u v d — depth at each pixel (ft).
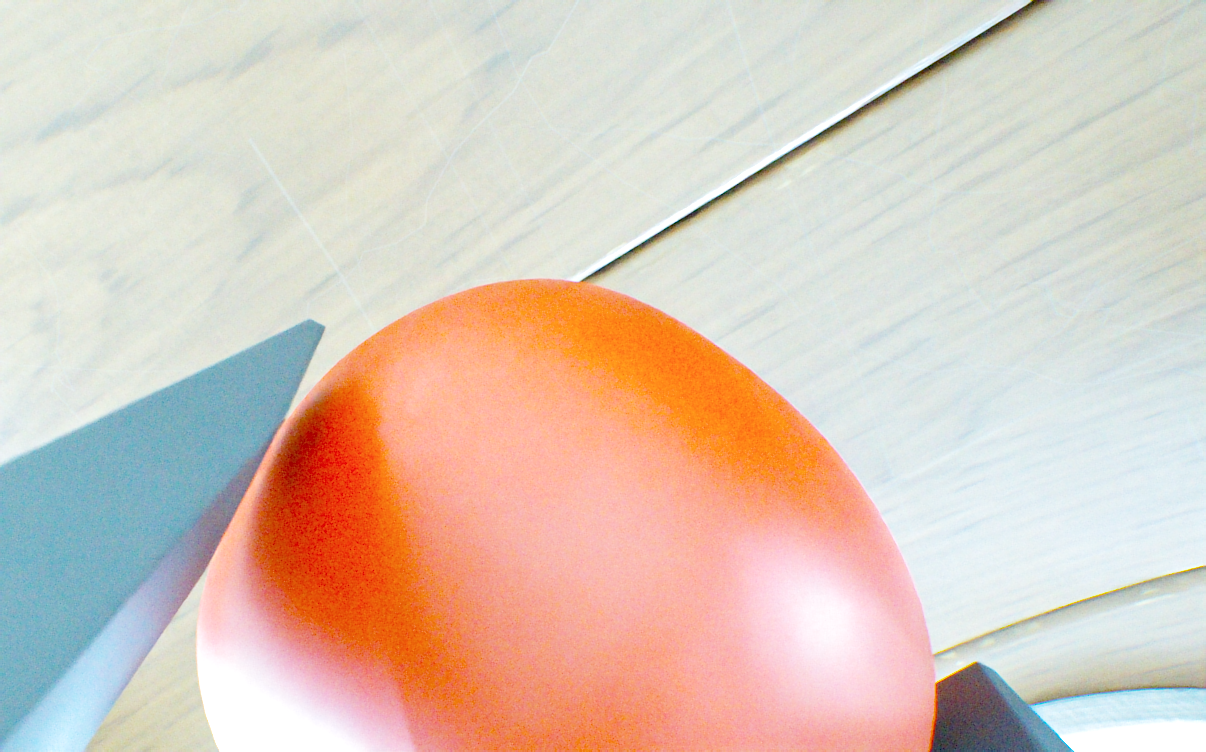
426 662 0.184
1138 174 0.629
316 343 0.225
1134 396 0.709
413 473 0.199
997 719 0.247
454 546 0.188
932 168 0.622
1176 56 0.597
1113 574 0.790
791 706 0.183
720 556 0.183
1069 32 0.586
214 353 0.681
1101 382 0.703
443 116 0.600
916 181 0.626
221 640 0.228
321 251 0.643
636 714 0.174
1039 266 0.657
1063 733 0.834
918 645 0.218
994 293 0.666
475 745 0.179
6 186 0.619
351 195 0.624
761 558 0.187
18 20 0.570
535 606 0.179
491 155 0.613
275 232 0.636
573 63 0.586
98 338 0.674
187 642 0.820
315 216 0.631
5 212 0.628
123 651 0.164
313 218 0.632
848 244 0.647
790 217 0.637
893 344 0.685
